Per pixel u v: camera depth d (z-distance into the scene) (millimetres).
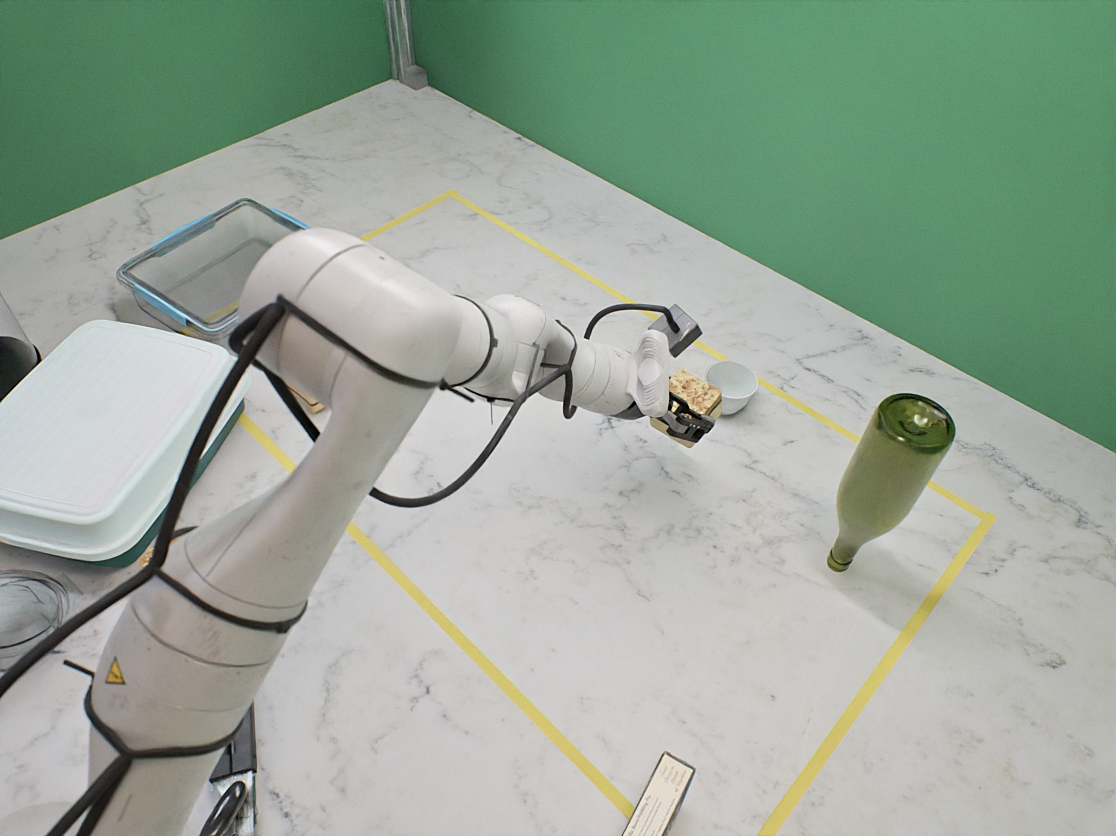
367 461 457
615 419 1203
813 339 1336
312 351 432
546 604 999
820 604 1015
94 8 1333
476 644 961
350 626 969
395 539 1051
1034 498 1139
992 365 1259
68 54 1340
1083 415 1203
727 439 1186
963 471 1166
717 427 1201
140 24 1397
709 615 999
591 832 832
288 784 850
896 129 1165
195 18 1460
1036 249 1122
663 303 1380
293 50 1634
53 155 1405
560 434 1179
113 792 452
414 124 1726
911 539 1085
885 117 1166
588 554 1048
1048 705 942
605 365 844
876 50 1125
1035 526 1108
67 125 1396
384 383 432
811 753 894
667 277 1426
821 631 991
